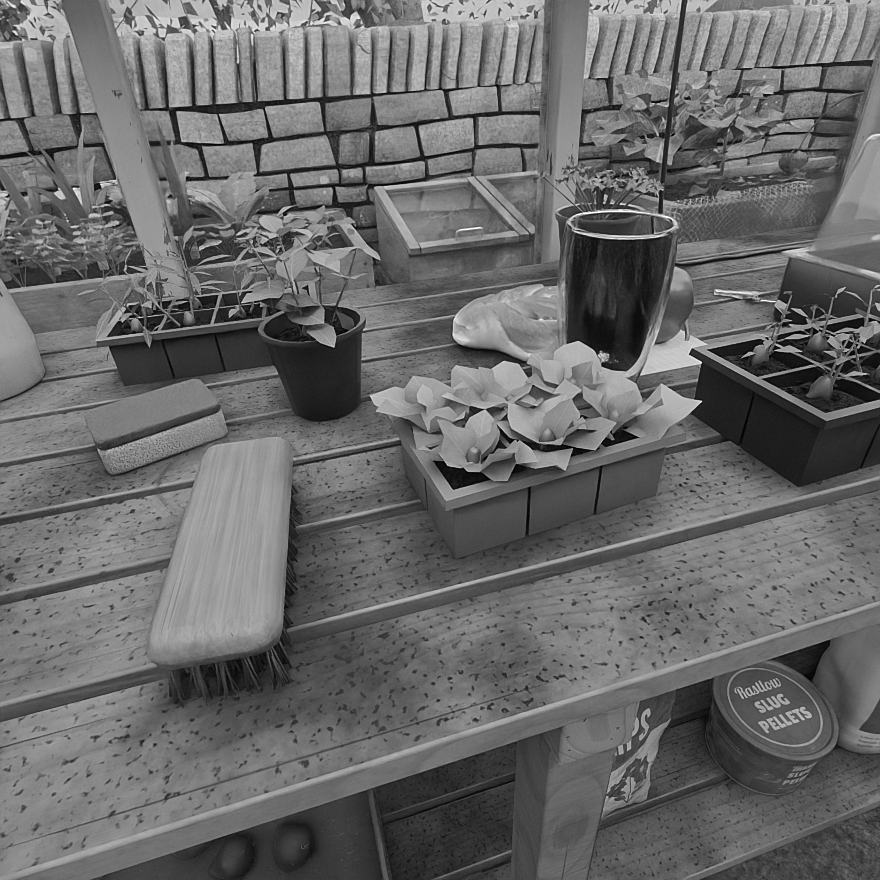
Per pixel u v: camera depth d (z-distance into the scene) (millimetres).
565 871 403
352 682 276
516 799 410
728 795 682
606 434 332
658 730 612
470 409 393
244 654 251
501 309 573
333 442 463
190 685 269
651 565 331
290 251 436
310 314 438
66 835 226
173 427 449
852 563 324
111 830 227
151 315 610
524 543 351
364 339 643
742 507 369
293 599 324
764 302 674
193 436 460
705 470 405
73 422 515
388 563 344
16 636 312
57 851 221
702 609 302
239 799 234
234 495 326
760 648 287
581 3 732
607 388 382
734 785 691
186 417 450
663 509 372
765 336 427
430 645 292
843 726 697
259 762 246
